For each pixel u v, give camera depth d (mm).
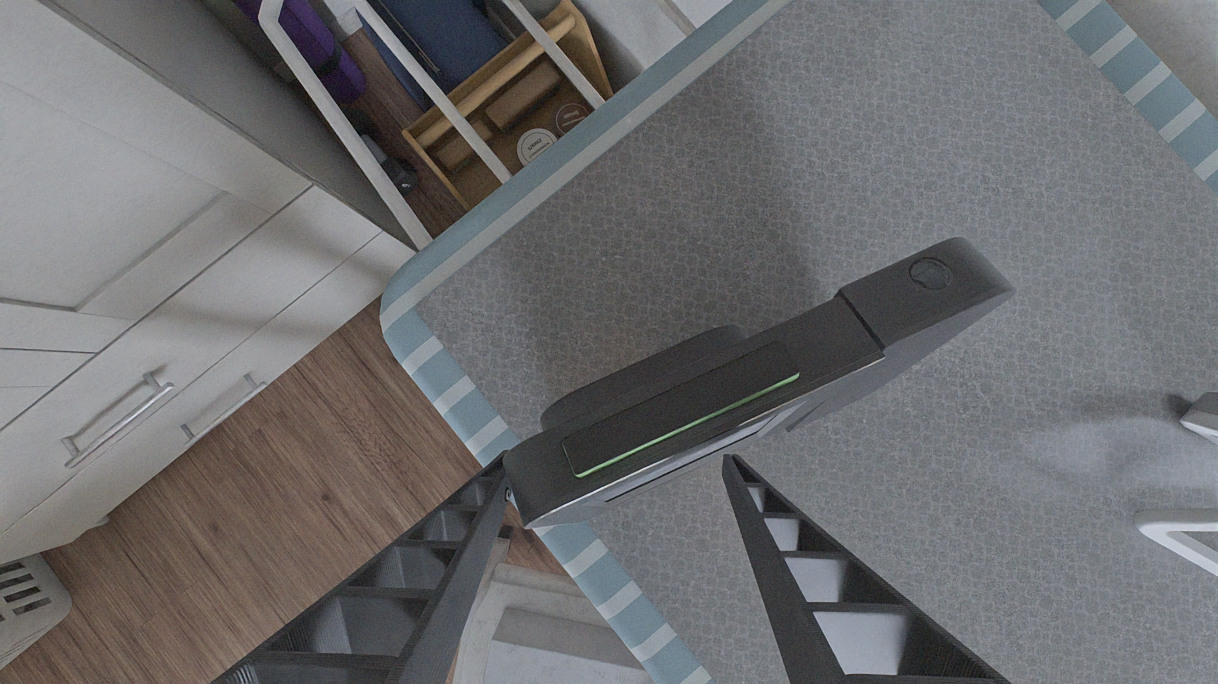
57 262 471
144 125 416
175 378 741
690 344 143
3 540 784
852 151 186
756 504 104
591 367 181
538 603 799
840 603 69
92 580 1016
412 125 745
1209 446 179
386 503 1025
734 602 176
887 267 99
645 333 182
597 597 178
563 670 695
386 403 1038
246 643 1008
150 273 548
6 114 353
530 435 179
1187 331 181
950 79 187
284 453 1032
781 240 184
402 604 70
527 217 184
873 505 178
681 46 192
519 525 1022
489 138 802
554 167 187
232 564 1018
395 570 82
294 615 1011
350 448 1032
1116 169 185
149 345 643
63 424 655
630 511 178
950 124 186
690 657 176
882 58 188
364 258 827
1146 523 168
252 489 1027
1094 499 178
